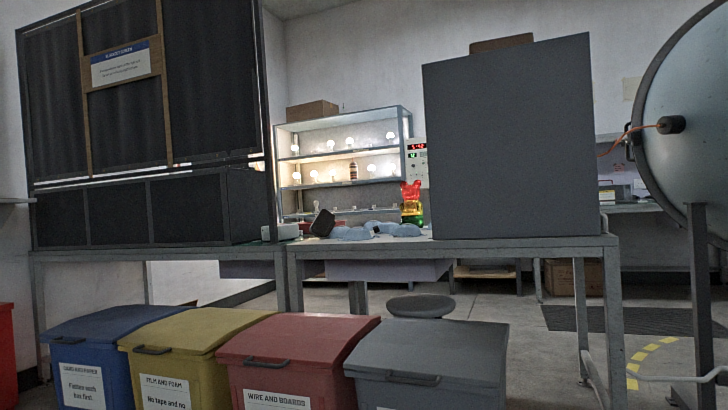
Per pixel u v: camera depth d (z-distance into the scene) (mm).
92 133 1911
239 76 1563
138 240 1811
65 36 1957
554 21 3648
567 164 1145
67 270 2330
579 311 1744
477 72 1229
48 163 2047
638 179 3396
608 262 1107
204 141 1654
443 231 1288
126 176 1825
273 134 4289
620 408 1110
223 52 1598
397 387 857
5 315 1856
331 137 4524
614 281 1103
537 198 1178
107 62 1835
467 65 1239
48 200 2048
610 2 3477
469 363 831
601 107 3534
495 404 795
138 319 1338
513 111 1194
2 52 2092
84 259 1953
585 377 1745
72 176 1978
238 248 1592
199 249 1669
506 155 1206
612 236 1102
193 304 2234
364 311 2134
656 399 1604
